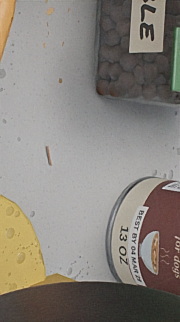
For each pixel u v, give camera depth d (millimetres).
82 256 456
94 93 450
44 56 419
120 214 465
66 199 442
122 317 83
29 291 93
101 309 85
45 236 433
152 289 95
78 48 437
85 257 458
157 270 442
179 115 510
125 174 477
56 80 427
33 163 421
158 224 442
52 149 430
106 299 88
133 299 89
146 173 491
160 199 454
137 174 485
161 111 496
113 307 86
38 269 396
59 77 428
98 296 89
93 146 454
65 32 428
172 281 437
